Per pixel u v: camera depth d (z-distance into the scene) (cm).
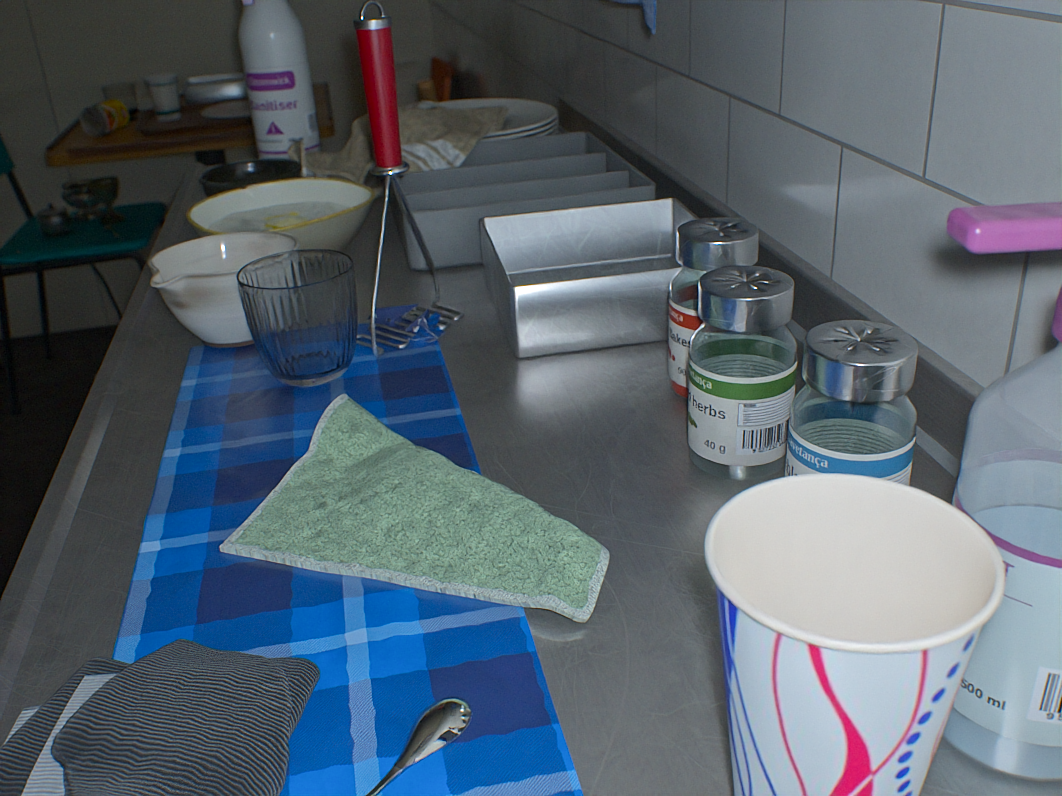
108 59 297.2
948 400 58.5
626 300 75.2
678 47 99.0
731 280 56.1
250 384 74.2
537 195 102.8
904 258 63.9
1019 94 50.7
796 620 36.3
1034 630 34.9
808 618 36.3
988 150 53.9
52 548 55.7
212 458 64.4
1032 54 49.2
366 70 71.5
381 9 71.0
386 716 43.1
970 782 38.3
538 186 102.4
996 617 35.7
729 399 56.2
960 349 59.2
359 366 76.0
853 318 68.6
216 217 102.6
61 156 232.9
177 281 75.2
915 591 33.9
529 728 42.0
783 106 77.9
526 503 52.7
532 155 118.9
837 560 35.3
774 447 57.9
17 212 311.1
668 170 104.5
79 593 52.4
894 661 27.1
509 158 118.4
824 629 36.4
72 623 50.2
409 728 42.4
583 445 63.6
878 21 62.7
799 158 76.5
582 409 68.1
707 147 95.3
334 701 44.1
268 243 85.0
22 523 225.1
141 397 73.6
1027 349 53.1
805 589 35.8
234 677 42.7
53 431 265.4
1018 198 52.0
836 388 46.8
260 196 106.4
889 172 64.1
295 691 42.9
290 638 48.1
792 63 75.3
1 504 233.0
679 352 66.8
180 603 51.0
